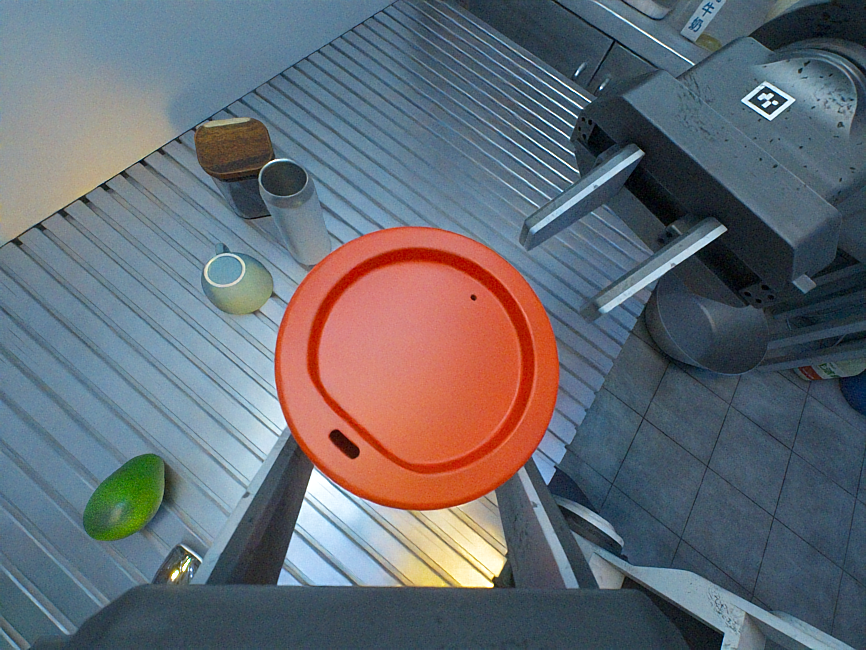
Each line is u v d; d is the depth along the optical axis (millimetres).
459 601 57
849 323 1089
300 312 104
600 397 1299
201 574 66
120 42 445
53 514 393
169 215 533
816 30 136
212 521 413
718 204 132
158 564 392
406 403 109
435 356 115
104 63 446
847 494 1322
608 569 447
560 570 74
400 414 107
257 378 485
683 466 1259
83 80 439
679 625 364
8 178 441
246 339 490
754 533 1218
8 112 404
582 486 1181
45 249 488
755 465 1304
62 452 420
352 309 115
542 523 86
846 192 124
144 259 504
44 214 497
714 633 335
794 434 1373
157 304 486
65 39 404
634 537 1152
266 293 500
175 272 506
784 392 1431
